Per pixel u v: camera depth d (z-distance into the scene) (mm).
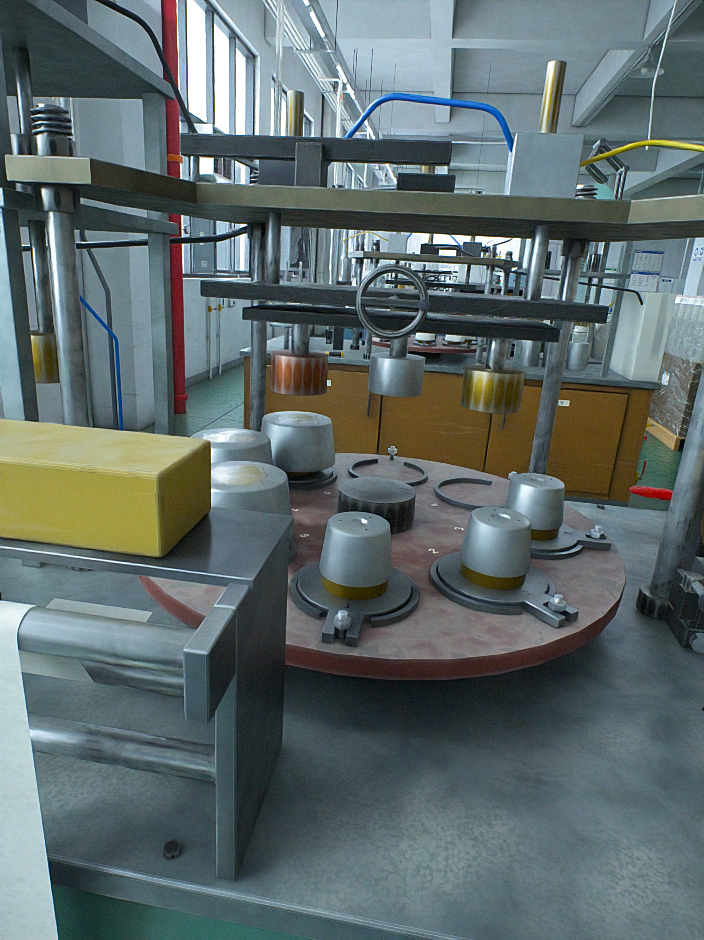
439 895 465
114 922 516
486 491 1106
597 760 608
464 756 603
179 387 5200
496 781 575
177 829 507
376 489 933
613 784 580
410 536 895
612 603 739
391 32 7445
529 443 3309
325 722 637
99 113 4000
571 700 694
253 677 453
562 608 686
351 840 506
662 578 871
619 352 3400
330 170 11747
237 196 876
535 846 511
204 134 891
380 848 501
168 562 433
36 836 430
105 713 631
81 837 495
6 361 820
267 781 545
